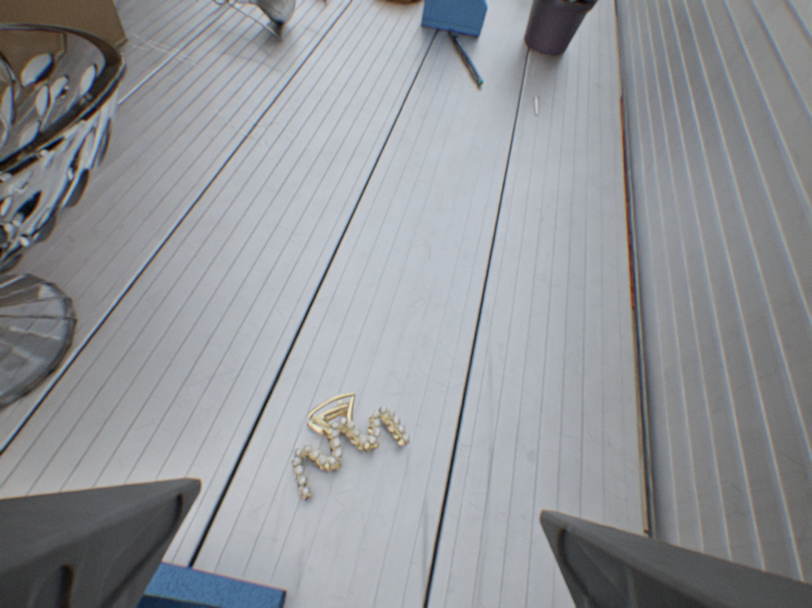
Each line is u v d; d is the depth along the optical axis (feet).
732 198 1.179
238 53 1.976
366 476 1.070
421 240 1.516
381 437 1.127
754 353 0.953
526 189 1.740
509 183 1.746
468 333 1.335
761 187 1.077
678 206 1.433
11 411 1.037
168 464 1.025
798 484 0.773
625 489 1.137
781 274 0.945
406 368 1.243
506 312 1.398
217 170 1.567
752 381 0.931
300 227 1.473
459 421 1.205
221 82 1.849
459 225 1.581
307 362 1.211
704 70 1.529
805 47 1.077
